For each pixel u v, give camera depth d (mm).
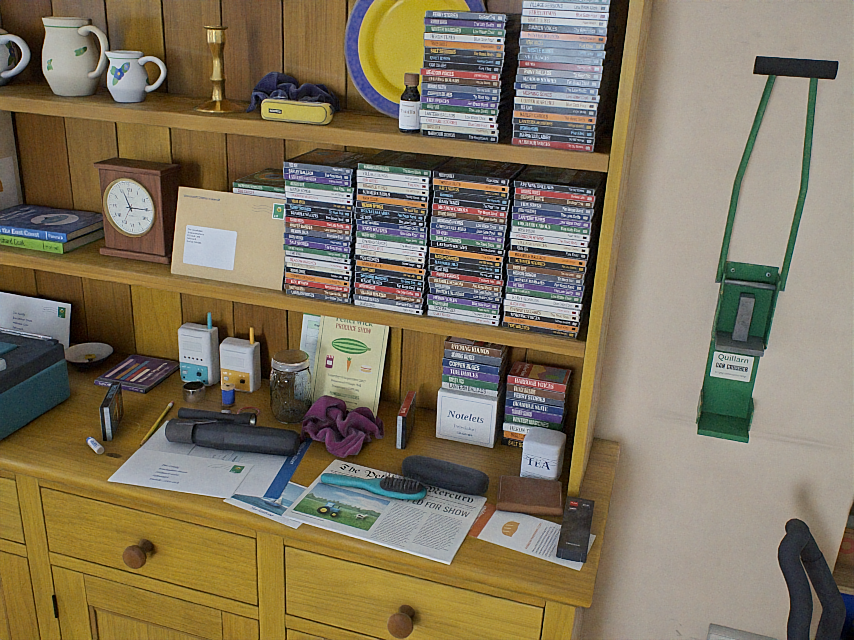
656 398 1627
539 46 1220
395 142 1320
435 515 1372
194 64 1619
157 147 1705
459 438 1605
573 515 1364
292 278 1476
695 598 1751
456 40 1244
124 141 1723
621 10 1360
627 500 1721
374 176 1361
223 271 1534
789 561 1356
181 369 1775
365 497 1411
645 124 1461
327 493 1416
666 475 1676
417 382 1710
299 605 1416
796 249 1457
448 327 1403
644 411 1643
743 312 1476
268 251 1506
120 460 1492
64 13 1664
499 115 1281
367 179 1367
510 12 1412
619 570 1783
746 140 1421
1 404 1509
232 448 1519
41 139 1784
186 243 1552
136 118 1445
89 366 1826
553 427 1560
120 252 1634
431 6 1439
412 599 1338
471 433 1593
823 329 1489
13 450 1507
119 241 1634
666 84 1429
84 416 1634
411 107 1311
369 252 1411
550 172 1365
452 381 1575
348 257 1422
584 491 1466
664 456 1663
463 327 1394
